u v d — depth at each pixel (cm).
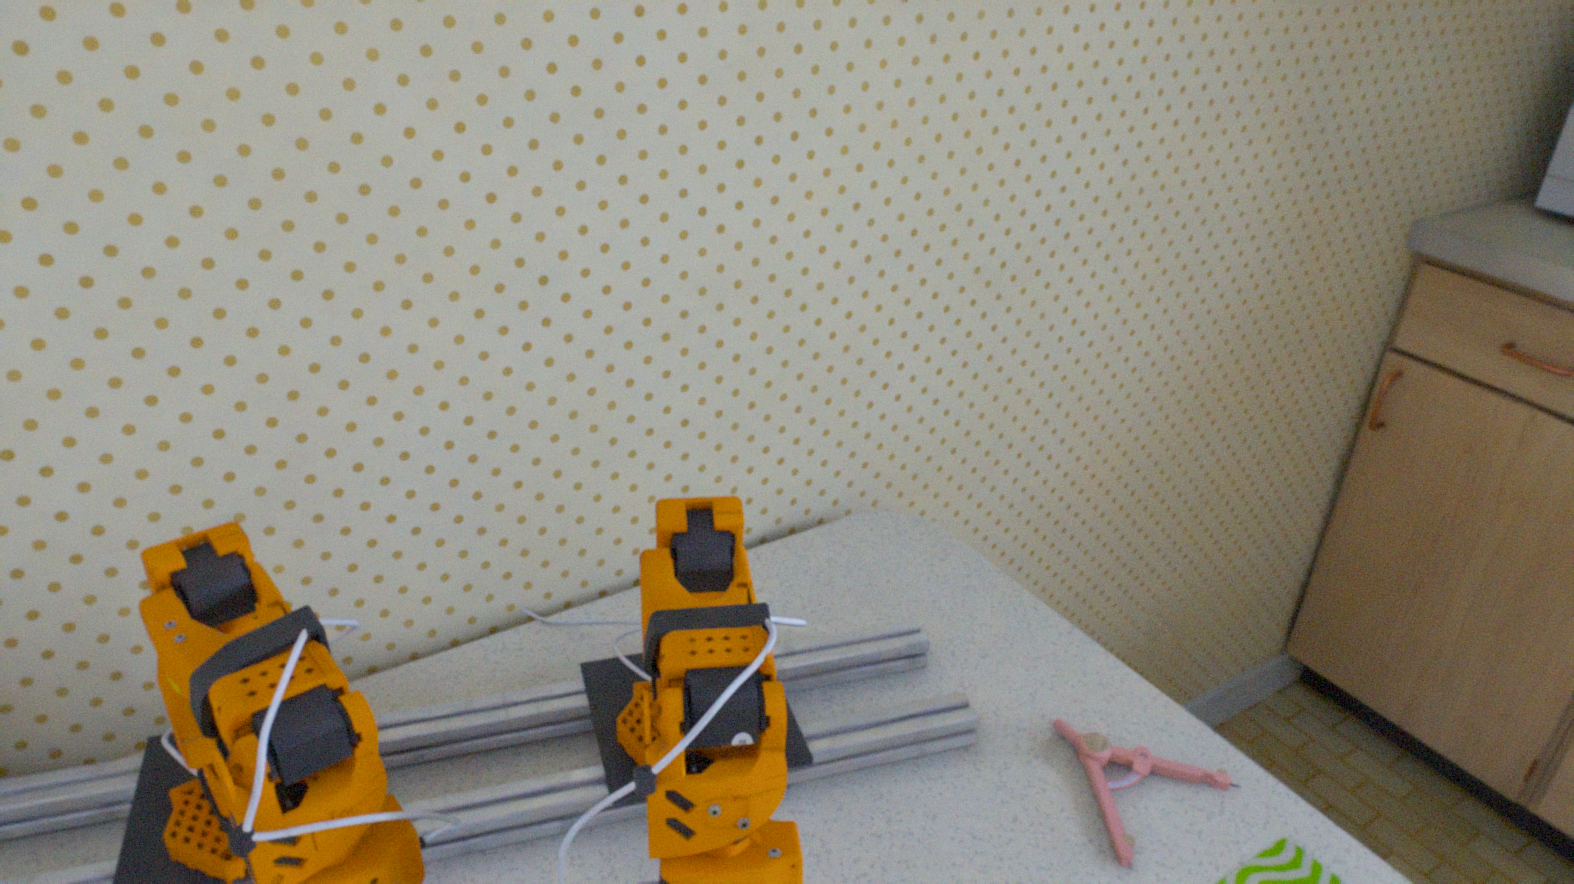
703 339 97.7
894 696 90.3
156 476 76.8
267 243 74.2
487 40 76.2
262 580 55.6
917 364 114.0
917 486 122.6
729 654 50.3
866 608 100.4
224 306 74.4
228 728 46.2
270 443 80.3
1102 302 126.3
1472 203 165.1
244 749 44.9
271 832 45.5
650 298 92.8
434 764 81.9
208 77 68.0
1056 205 115.0
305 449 82.0
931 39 96.9
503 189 81.6
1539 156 170.6
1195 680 184.6
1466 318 156.5
